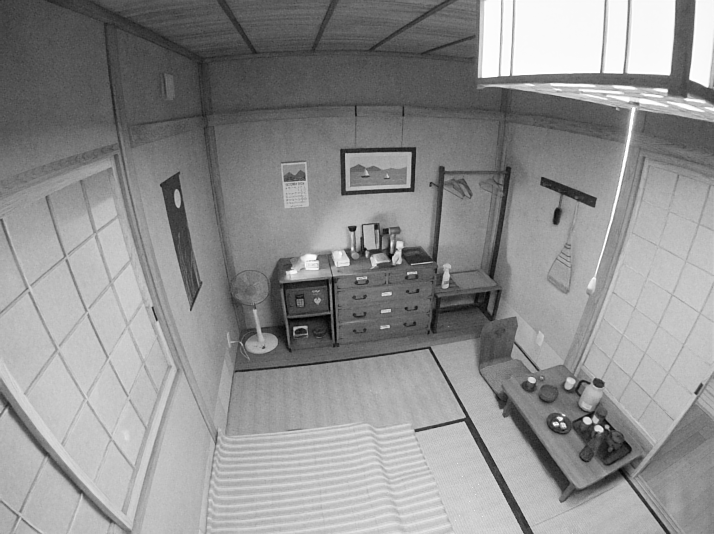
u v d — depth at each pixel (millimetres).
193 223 2061
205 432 1773
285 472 1831
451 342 3095
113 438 909
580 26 366
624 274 1821
